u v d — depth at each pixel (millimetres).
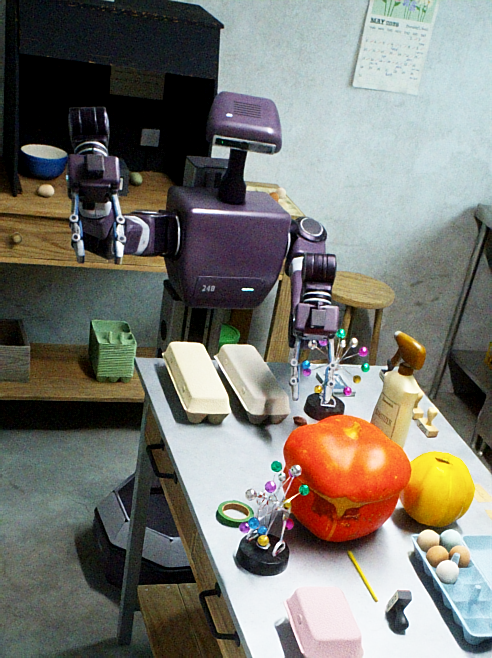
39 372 3694
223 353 2317
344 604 1597
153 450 2332
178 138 3583
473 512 2045
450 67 3712
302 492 1730
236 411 2222
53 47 2942
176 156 3621
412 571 1831
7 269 3724
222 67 3486
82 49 2969
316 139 3742
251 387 2177
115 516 2962
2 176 3285
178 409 2182
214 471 1995
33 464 3541
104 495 3461
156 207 3307
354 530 1799
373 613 1706
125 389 3705
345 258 4089
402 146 3854
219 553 1769
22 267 3735
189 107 3428
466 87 3778
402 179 3940
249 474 2010
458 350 4497
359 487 1739
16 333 3718
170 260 2493
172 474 2128
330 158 3804
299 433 1798
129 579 2701
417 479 1890
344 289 3790
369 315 4294
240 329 4110
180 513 2101
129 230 2152
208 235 2380
